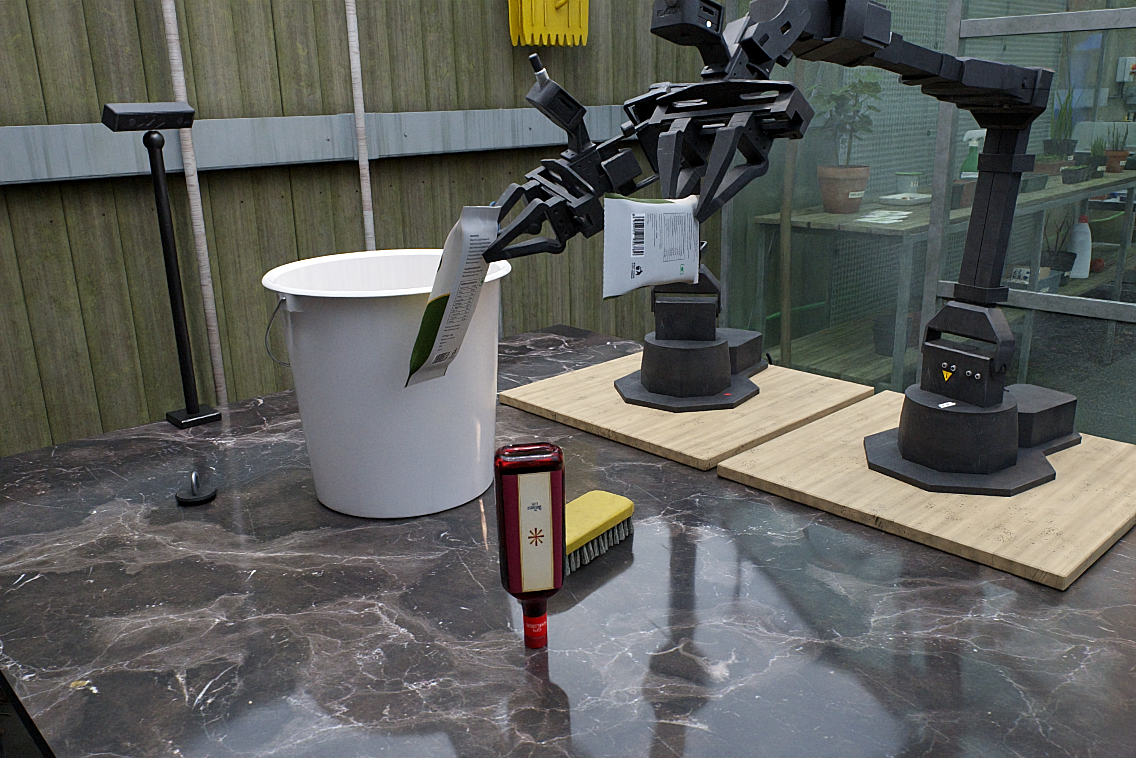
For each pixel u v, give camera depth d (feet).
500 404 4.713
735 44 2.603
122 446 4.258
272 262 7.435
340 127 7.357
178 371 7.062
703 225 11.122
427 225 8.377
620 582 2.966
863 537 3.224
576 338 5.958
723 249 9.481
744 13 10.901
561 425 4.392
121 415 6.840
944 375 3.625
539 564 2.522
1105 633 2.628
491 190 8.839
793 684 2.436
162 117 4.184
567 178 3.026
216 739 2.278
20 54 5.965
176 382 7.070
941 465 3.531
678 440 4.010
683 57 10.332
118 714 2.381
